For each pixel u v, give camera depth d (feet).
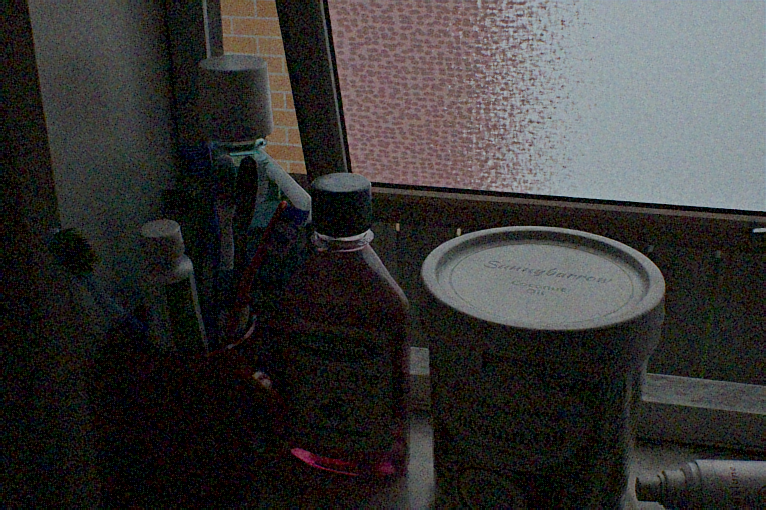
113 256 1.782
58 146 1.574
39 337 1.751
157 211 1.940
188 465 1.778
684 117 2.340
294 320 1.805
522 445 1.584
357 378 1.802
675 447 1.991
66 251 1.591
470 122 2.483
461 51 2.345
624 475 1.700
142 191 1.870
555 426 1.561
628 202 2.546
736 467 1.755
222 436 1.777
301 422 1.890
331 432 1.866
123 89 1.765
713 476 1.741
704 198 2.491
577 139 2.449
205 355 1.683
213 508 1.828
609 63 2.282
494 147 2.521
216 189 1.767
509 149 2.515
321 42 2.362
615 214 2.536
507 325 1.492
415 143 2.567
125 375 1.867
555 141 2.467
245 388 1.788
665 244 2.562
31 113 1.529
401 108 2.498
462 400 1.611
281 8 2.314
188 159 1.727
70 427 1.765
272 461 1.767
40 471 1.863
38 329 1.745
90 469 1.794
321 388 1.834
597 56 2.276
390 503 1.838
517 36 2.285
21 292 1.721
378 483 1.892
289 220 1.643
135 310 1.834
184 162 1.768
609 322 1.496
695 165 2.428
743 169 2.406
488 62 2.350
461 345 1.551
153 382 1.708
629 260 1.719
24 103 1.525
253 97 1.782
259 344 1.949
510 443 1.589
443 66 2.385
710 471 1.749
